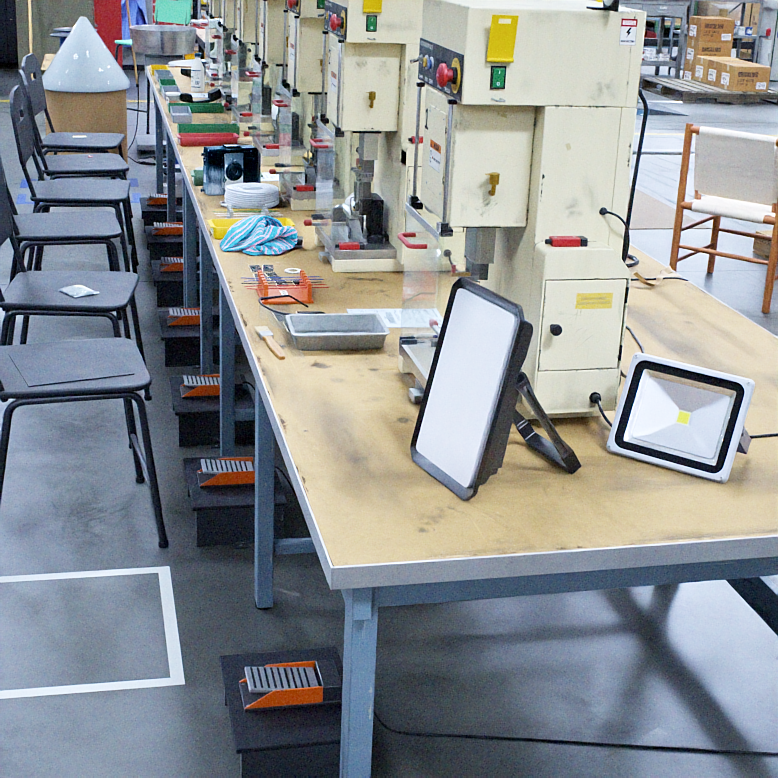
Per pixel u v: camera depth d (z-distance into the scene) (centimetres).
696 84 1332.5
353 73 321.2
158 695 283.4
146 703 280.3
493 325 203.8
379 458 221.9
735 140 571.7
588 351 232.7
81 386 329.9
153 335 519.1
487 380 203.9
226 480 358.0
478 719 280.0
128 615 314.8
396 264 336.6
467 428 207.5
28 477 387.2
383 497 207.3
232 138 502.6
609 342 233.0
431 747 269.8
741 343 291.8
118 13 1182.8
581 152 225.5
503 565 190.5
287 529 362.3
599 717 282.4
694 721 282.2
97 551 345.1
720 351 285.6
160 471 395.5
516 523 200.3
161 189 758.4
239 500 351.0
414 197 249.0
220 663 275.4
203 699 282.7
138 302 561.0
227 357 387.2
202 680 289.7
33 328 521.4
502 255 248.0
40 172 567.1
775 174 568.5
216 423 414.0
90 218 504.2
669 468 222.0
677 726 280.2
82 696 281.6
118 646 301.4
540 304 227.7
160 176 755.6
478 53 215.4
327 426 234.7
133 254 590.0
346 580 185.6
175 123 550.8
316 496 206.6
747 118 1192.1
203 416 412.2
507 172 228.6
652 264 356.0
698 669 302.2
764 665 304.8
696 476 220.2
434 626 316.1
